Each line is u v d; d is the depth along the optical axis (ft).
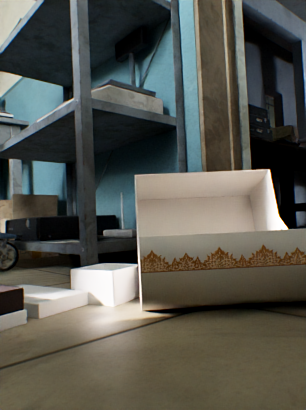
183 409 0.889
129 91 3.677
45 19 3.940
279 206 13.258
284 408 0.872
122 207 4.357
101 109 3.189
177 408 0.895
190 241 1.671
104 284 2.085
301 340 1.342
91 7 3.762
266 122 9.941
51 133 3.893
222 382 1.027
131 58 4.336
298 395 0.932
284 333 1.432
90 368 1.172
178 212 2.885
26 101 7.413
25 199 5.503
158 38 4.237
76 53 3.081
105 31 4.241
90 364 1.205
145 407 0.907
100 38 4.395
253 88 16.348
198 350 1.289
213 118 3.826
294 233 1.697
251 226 2.858
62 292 2.119
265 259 1.665
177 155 4.013
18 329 1.666
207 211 2.894
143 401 0.938
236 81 4.158
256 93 16.494
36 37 4.303
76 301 2.056
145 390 0.999
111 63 5.000
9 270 4.085
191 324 1.617
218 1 4.017
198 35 3.759
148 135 4.183
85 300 2.115
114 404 0.930
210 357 1.218
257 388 0.981
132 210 4.665
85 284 2.164
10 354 1.338
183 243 1.667
